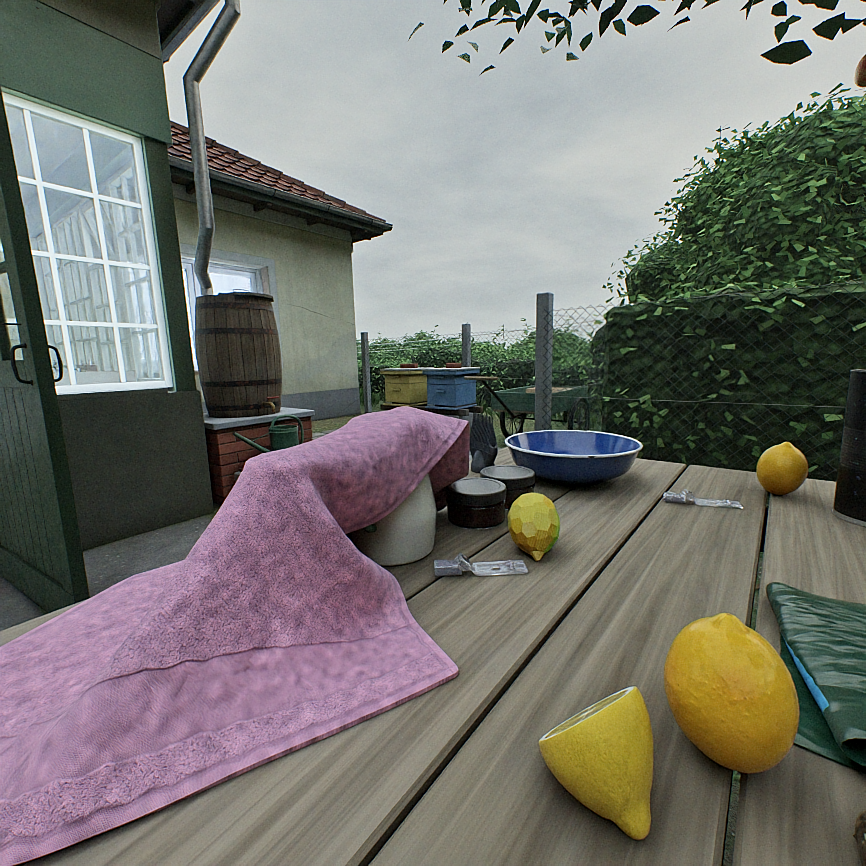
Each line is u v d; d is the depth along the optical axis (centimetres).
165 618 27.4
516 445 88.0
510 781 24.3
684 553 50.6
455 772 24.9
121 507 244.6
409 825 22.2
